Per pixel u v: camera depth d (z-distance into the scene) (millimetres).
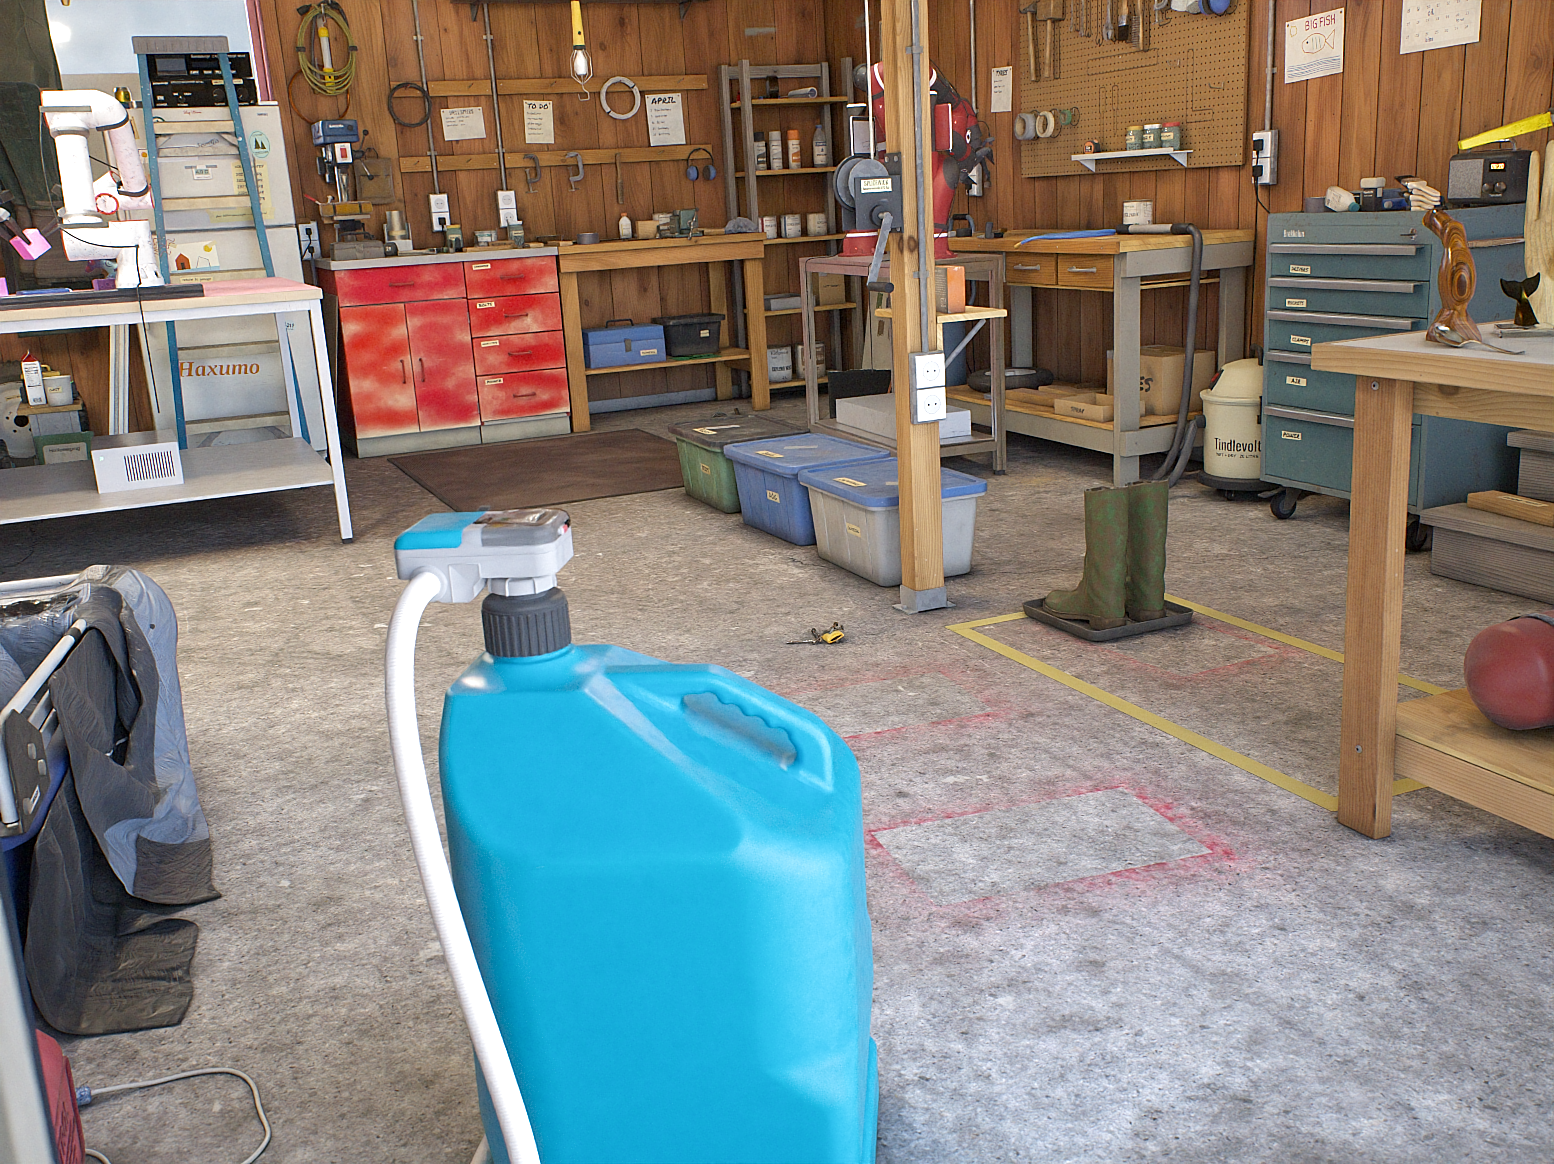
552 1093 1532
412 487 6396
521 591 1584
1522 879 2437
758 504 5170
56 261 6593
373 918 2526
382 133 7523
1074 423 5720
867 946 1790
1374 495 2475
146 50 6300
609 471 6475
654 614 4250
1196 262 5349
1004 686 3483
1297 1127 1848
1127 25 5879
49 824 2285
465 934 1461
